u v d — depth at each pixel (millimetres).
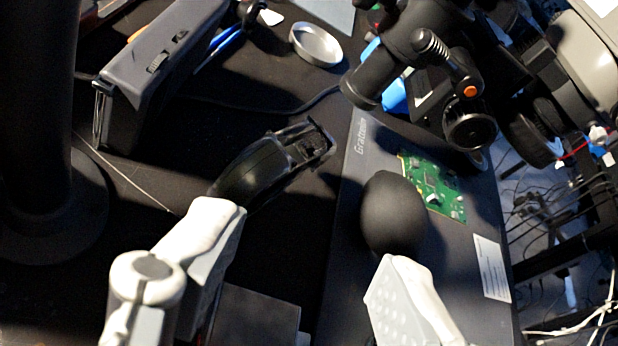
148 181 224
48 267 163
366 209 272
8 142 111
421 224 261
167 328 52
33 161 123
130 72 176
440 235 350
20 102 97
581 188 1874
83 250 175
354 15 529
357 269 273
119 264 50
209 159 259
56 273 165
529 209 2113
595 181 1017
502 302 349
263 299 193
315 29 427
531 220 2239
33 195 142
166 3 324
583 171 1078
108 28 270
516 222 2092
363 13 559
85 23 237
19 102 97
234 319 178
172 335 54
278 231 258
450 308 303
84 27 239
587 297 2190
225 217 80
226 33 334
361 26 524
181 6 217
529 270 1105
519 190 2371
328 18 476
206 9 228
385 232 259
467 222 390
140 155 230
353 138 357
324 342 225
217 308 177
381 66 281
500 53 242
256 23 383
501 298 351
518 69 250
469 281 337
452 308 305
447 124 267
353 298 256
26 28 78
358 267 274
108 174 211
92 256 181
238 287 189
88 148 211
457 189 410
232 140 279
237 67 328
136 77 176
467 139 268
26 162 122
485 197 444
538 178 2738
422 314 69
